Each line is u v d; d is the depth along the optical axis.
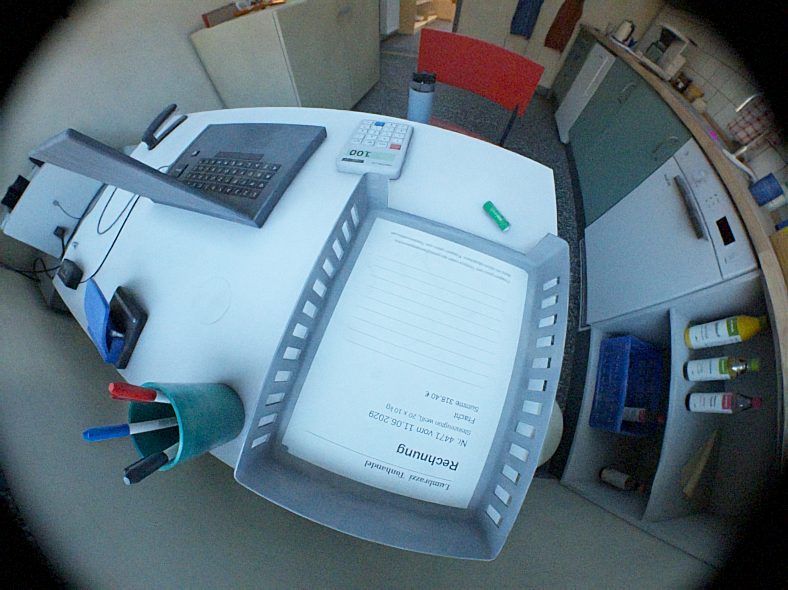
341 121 0.362
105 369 0.311
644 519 0.273
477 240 0.277
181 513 0.159
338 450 0.208
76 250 0.295
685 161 0.376
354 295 0.256
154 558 0.087
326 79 0.971
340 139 0.344
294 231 0.287
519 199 0.309
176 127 0.402
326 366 0.234
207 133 0.340
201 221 0.297
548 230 0.294
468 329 0.246
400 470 0.202
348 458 0.206
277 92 0.850
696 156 0.326
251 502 0.247
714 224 0.294
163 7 0.316
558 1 0.815
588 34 0.850
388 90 1.596
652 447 0.584
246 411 0.222
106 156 0.079
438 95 1.583
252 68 0.717
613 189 0.797
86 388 0.221
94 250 0.291
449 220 0.293
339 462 0.204
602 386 0.707
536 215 0.301
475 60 0.527
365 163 0.299
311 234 0.286
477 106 1.548
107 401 0.240
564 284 0.204
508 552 0.257
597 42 0.776
